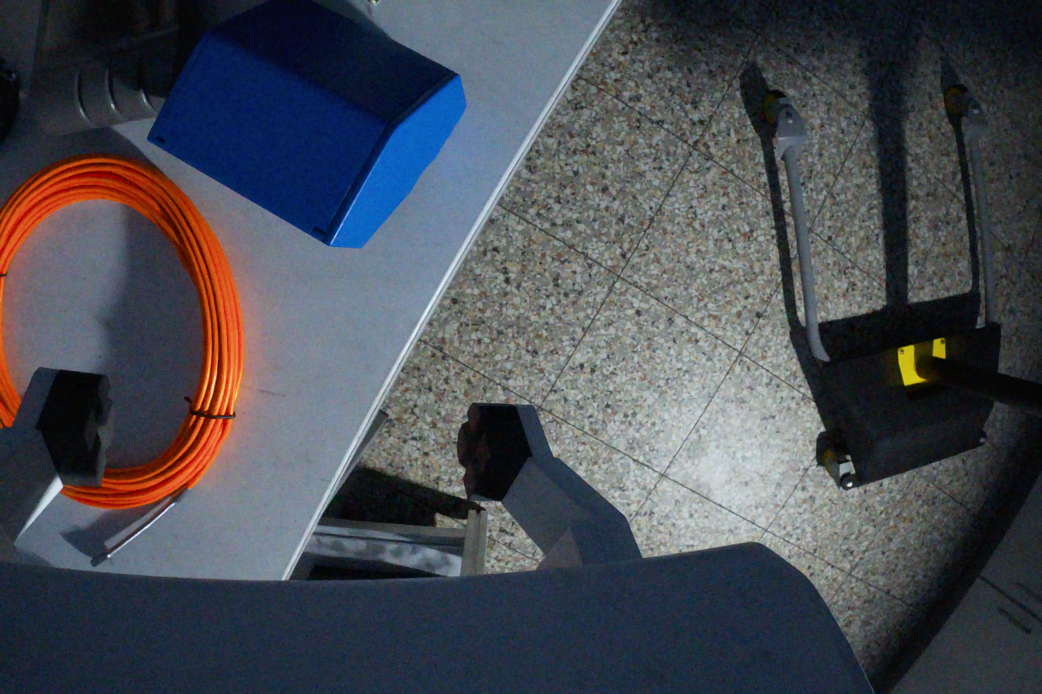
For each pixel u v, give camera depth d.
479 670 0.071
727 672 0.082
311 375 0.323
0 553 0.066
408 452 1.117
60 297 0.311
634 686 0.076
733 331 1.099
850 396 1.002
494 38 0.298
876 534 1.178
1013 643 0.907
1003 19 1.007
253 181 0.209
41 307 0.312
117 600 0.060
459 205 0.311
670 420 1.121
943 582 1.212
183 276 0.312
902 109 1.040
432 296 0.318
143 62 0.258
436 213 0.312
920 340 1.114
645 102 1.033
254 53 0.202
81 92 0.261
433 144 0.281
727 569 0.100
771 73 1.027
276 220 0.310
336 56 0.220
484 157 0.308
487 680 0.071
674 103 1.034
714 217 1.067
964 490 1.173
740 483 1.146
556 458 0.121
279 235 0.311
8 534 0.076
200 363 0.320
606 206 1.059
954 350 1.011
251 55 0.202
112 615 0.057
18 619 0.051
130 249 0.309
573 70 0.305
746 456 1.137
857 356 1.114
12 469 0.074
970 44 1.018
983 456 1.162
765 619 0.093
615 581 0.091
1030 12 1.002
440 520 1.139
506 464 0.119
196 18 0.290
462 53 0.299
